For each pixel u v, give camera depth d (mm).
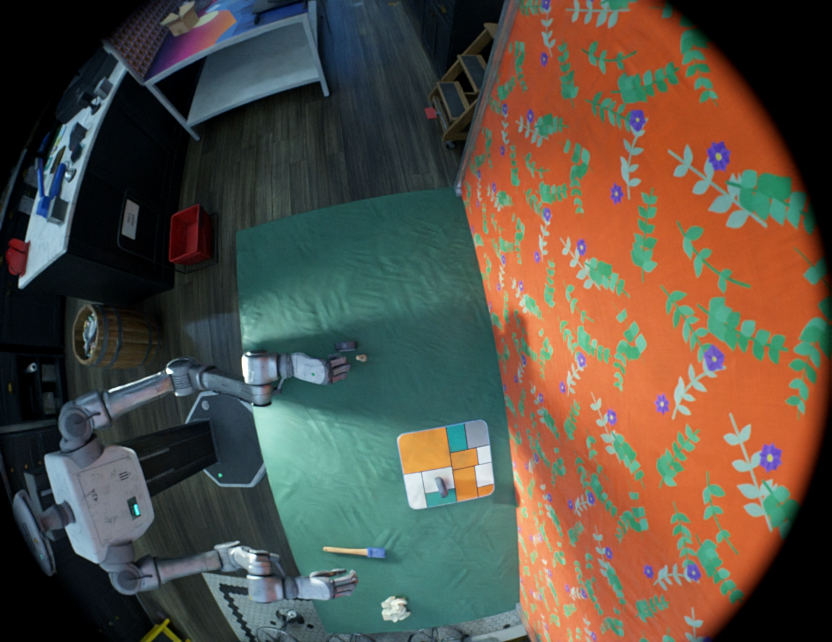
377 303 883
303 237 896
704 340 186
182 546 1511
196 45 955
